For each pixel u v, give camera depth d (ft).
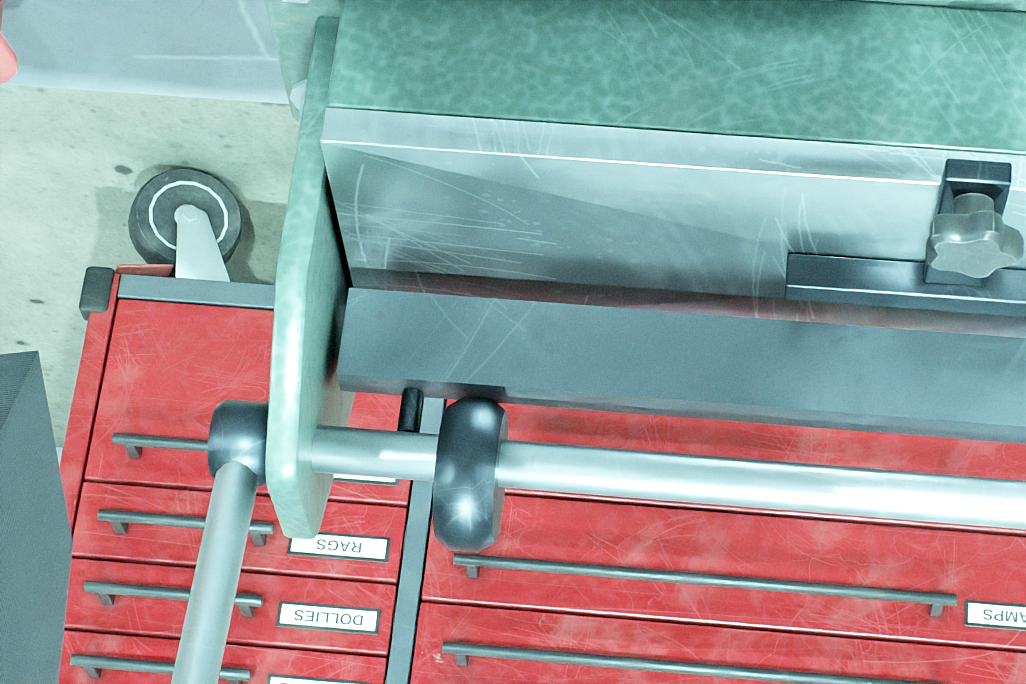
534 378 3.200
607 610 8.677
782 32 3.041
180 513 8.889
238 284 9.260
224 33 3.353
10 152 9.684
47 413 0.384
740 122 2.991
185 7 3.305
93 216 10.090
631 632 8.641
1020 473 8.830
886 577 8.688
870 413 3.162
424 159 3.016
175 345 9.166
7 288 10.767
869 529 8.764
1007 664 8.542
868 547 8.737
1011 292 3.094
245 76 3.446
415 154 3.008
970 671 8.536
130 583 8.786
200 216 9.545
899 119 2.984
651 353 3.209
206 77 3.459
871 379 3.182
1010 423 3.149
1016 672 8.529
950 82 3.003
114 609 8.748
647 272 3.219
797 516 8.809
